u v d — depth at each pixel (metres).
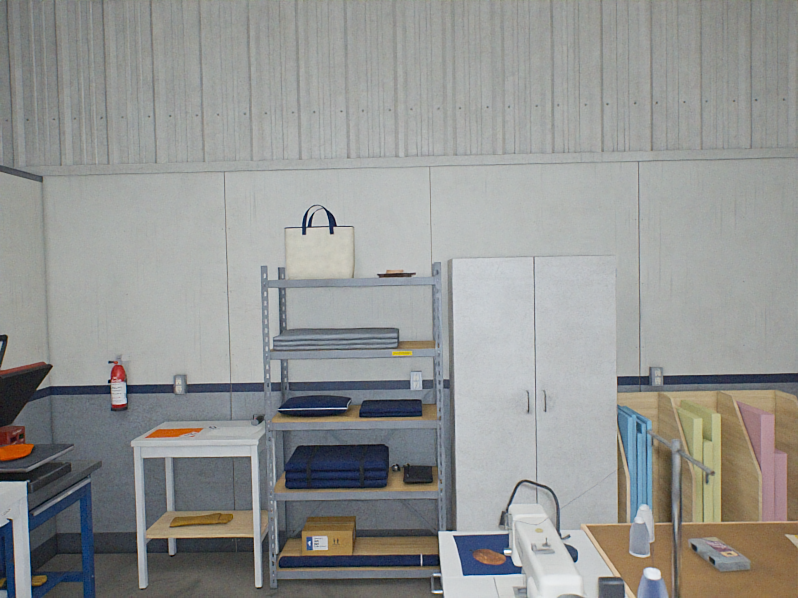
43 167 3.730
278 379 3.760
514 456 3.284
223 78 3.703
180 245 3.742
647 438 3.278
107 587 3.394
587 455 3.276
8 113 3.745
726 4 3.624
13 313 3.452
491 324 3.261
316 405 3.403
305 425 3.307
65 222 3.751
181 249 3.743
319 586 3.359
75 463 3.188
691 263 3.681
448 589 1.799
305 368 3.754
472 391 3.276
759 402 3.675
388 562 3.359
